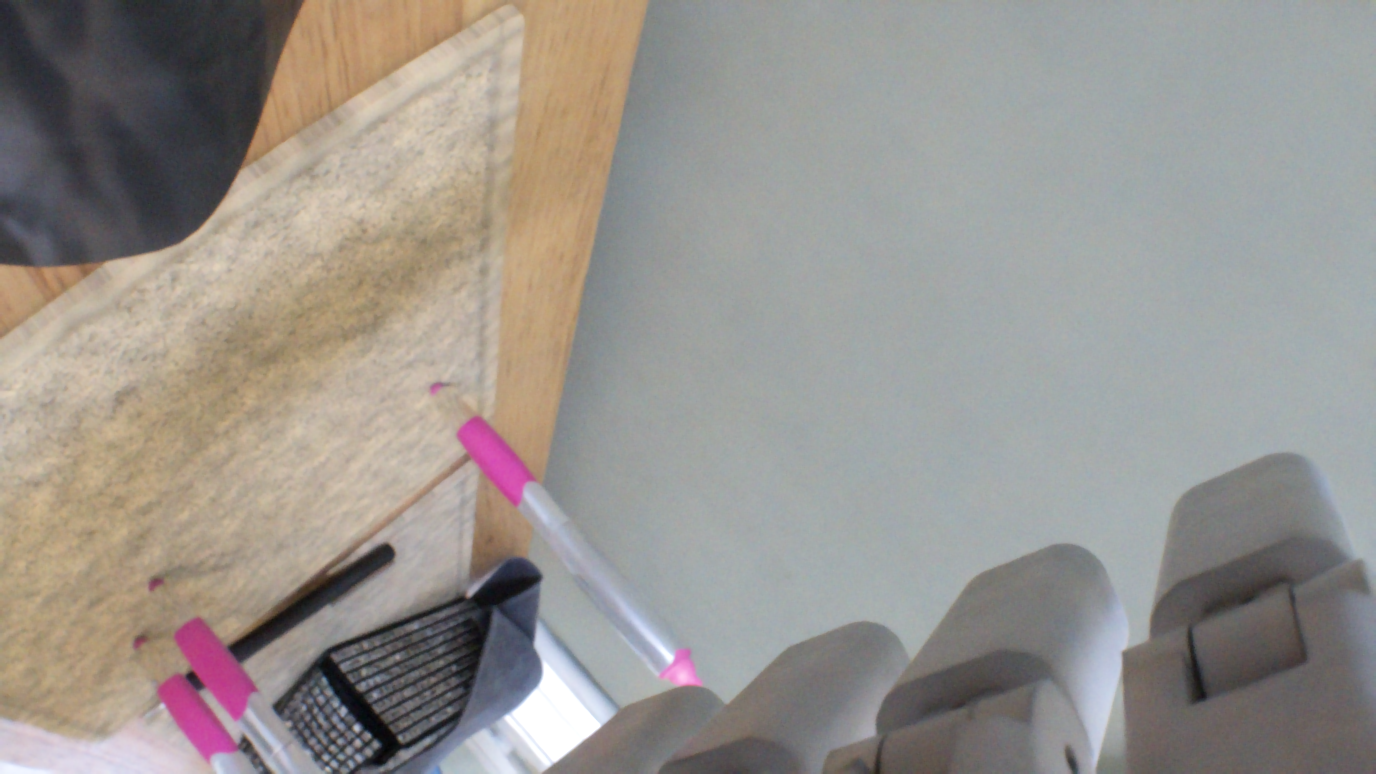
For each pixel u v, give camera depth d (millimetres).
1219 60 221
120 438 278
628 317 535
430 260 339
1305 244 232
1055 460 351
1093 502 349
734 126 373
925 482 421
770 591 617
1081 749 69
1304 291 239
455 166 304
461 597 818
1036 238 298
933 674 77
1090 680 79
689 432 565
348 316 327
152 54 127
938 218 324
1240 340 263
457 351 418
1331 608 54
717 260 437
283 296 288
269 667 569
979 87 279
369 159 268
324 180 260
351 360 353
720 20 342
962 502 409
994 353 342
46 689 363
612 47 326
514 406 549
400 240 314
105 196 143
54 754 431
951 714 70
